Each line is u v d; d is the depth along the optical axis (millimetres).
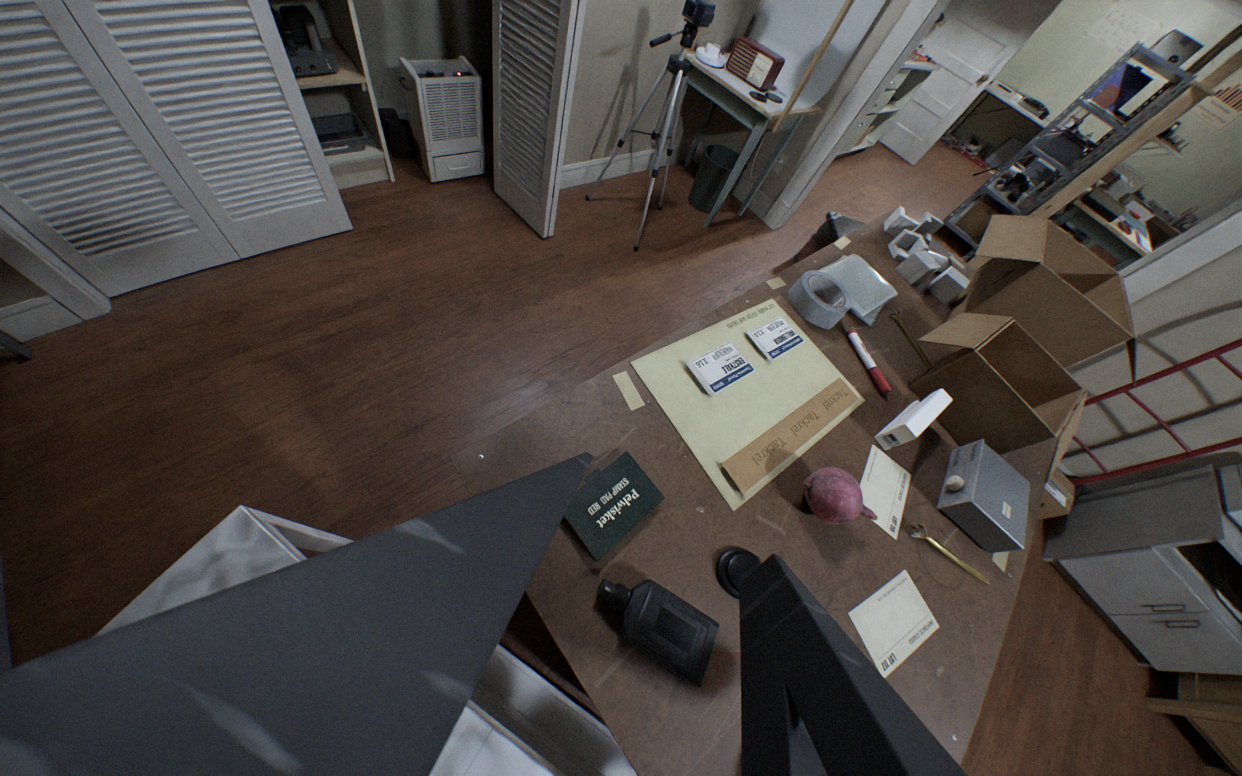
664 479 474
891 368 697
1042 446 689
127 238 1135
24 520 857
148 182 1069
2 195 857
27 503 877
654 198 2345
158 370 1148
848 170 3411
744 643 59
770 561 63
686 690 360
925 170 4043
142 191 1077
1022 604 1429
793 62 1924
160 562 903
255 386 1202
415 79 1508
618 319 1734
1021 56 4548
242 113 1107
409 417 1275
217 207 1243
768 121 1754
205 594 371
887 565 480
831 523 464
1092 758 1150
